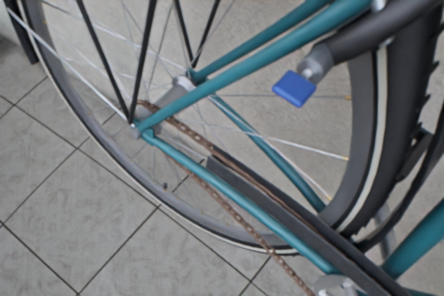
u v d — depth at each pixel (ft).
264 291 3.266
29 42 1.820
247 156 3.016
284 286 3.255
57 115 3.884
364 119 0.818
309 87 0.628
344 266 1.222
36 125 3.883
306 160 2.472
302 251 1.468
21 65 4.138
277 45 0.699
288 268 1.708
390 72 0.665
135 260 3.433
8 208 3.682
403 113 0.720
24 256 3.551
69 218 3.585
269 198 1.269
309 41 0.643
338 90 1.766
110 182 3.629
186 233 3.445
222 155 1.316
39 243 3.559
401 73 0.655
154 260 3.417
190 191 3.532
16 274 3.518
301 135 2.295
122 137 3.735
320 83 1.816
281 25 0.930
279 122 2.353
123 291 3.382
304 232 1.263
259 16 1.731
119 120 3.789
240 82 2.290
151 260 3.419
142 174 2.472
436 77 1.380
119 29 2.661
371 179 0.938
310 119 2.106
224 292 3.298
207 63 2.351
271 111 2.318
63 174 3.700
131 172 2.528
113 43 2.892
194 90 1.034
